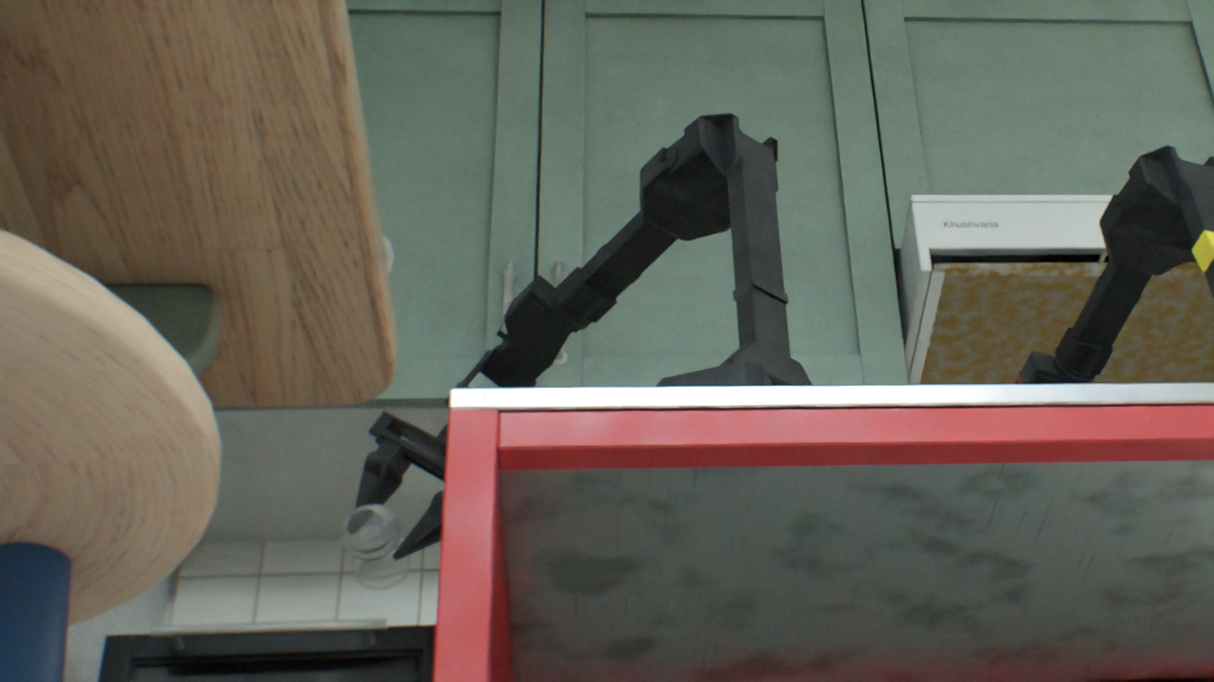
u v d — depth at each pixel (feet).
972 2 8.710
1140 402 4.145
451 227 7.571
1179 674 5.309
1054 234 7.388
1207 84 8.571
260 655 6.245
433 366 7.107
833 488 4.317
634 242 5.698
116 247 3.330
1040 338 7.662
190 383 2.288
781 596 4.716
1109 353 6.178
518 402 3.944
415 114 7.933
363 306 3.526
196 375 3.375
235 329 3.550
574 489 4.217
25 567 2.417
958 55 8.514
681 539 4.441
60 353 2.122
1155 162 5.815
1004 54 8.551
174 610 7.489
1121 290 6.039
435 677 3.534
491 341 7.208
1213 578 4.854
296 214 3.299
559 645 4.818
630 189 7.800
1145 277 6.028
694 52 8.344
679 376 4.292
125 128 3.091
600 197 7.755
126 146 3.125
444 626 3.602
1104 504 4.493
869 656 5.035
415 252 7.472
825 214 7.830
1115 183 8.120
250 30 2.939
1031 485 4.389
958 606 4.849
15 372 2.143
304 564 7.679
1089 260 7.648
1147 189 5.737
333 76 3.035
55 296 2.086
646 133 8.008
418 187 7.684
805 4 8.580
